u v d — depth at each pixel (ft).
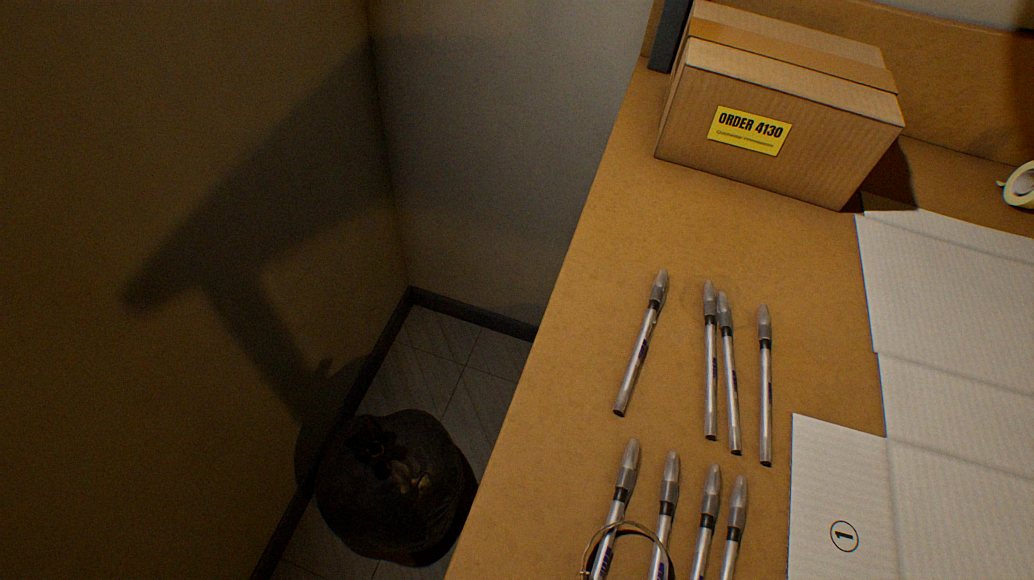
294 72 2.208
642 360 1.349
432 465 3.052
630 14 2.187
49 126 1.290
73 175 1.388
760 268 1.564
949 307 1.529
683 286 1.499
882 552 1.086
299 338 3.028
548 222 3.446
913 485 1.182
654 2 2.023
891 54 1.858
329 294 3.241
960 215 1.810
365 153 3.115
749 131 1.611
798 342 1.417
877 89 1.534
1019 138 1.936
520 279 4.054
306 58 2.253
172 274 1.884
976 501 1.169
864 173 1.593
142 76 1.498
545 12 2.306
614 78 2.468
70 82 1.306
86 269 1.515
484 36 2.504
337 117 2.679
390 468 2.904
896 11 1.749
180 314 1.989
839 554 1.079
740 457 1.212
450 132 3.090
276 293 2.648
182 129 1.716
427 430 3.220
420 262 4.319
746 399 1.303
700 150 1.732
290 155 2.394
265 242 2.421
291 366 3.026
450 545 3.652
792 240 1.647
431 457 3.084
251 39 1.886
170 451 2.142
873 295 1.530
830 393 1.329
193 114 1.741
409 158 3.379
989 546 1.109
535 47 2.469
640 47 2.296
